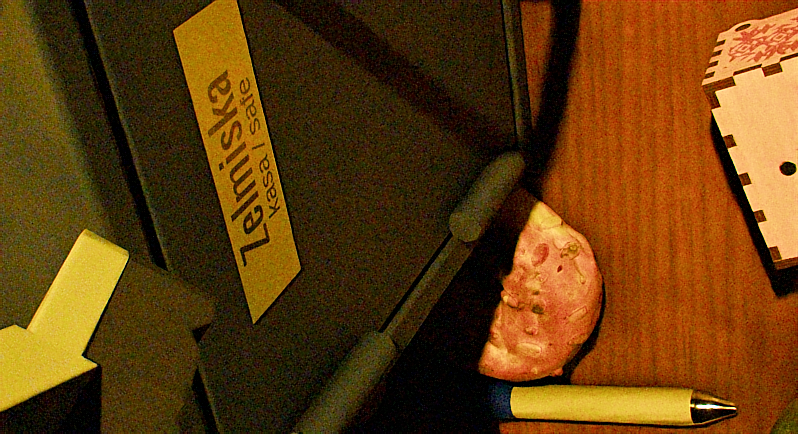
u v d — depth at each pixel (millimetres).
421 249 329
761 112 318
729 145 327
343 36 275
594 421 449
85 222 203
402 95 307
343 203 284
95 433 100
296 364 271
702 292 410
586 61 380
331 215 279
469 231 343
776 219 333
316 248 274
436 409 482
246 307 249
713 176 383
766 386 420
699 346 423
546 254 401
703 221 394
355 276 293
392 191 308
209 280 235
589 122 392
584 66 381
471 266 450
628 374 445
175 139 220
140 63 208
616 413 440
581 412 447
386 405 516
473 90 351
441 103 331
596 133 393
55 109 191
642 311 426
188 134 224
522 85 387
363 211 294
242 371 250
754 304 403
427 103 322
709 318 414
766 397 422
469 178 356
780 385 417
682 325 421
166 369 99
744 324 409
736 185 381
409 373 498
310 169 267
